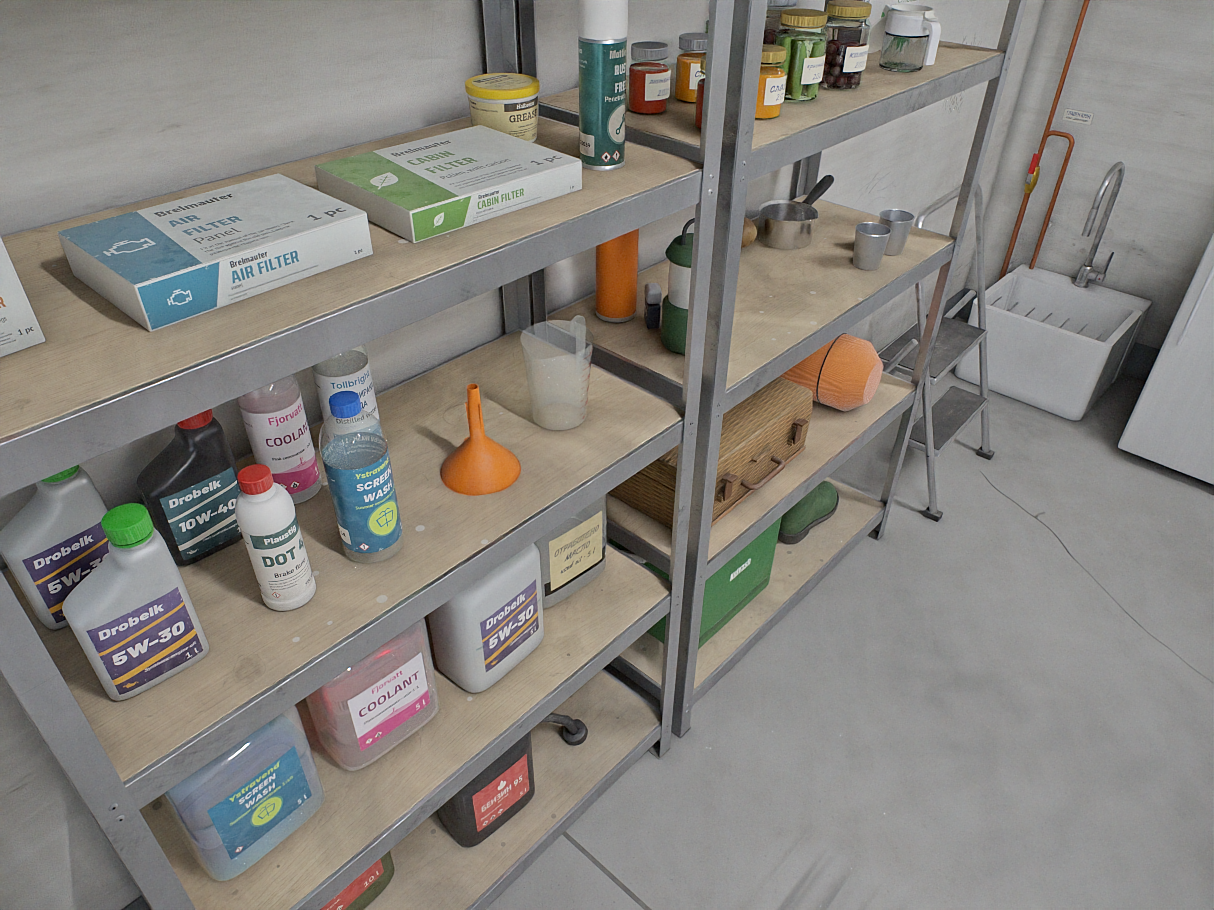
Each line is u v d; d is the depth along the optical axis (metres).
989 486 2.851
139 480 1.091
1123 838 1.870
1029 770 2.001
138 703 0.976
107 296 0.853
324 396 1.260
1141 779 1.986
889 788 1.961
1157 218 3.127
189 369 0.757
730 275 1.354
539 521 1.252
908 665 2.246
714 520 1.845
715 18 1.075
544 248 1.023
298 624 1.073
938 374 2.535
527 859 1.711
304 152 1.244
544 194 1.086
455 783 1.384
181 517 1.109
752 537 1.885
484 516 1.242
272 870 1.249
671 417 1.450
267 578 1.053
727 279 1.353
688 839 1.858
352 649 1.066
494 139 1.171
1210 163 2.947
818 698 2.159
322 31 1.190
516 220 1.039
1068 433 3.102
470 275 0.954
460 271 0.941
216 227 0.889
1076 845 1.856
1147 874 1.807
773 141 1.305
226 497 1.144
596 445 1.384
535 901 1.749
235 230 0.883
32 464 0.690
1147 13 2.884
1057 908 1.748
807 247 2.028
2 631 0.725
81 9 0.976
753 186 2.160
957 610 2.403
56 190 1.032
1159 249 3.166
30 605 1.058
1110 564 2.558
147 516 0.912
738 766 2.002
